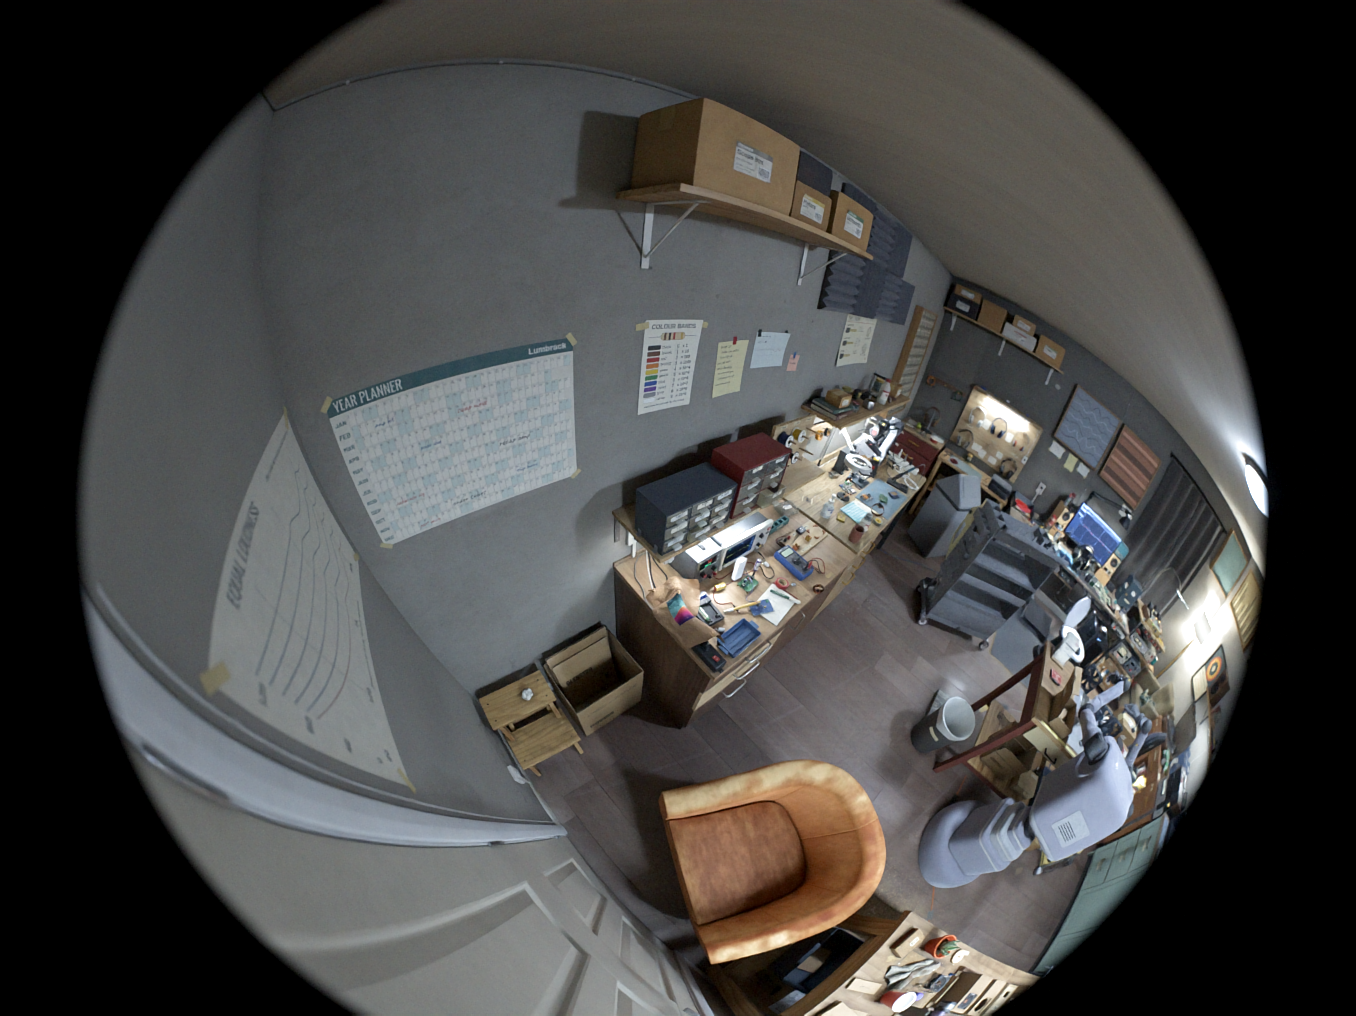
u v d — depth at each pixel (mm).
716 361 1162
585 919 527
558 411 908
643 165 543
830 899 626
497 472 892
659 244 718
